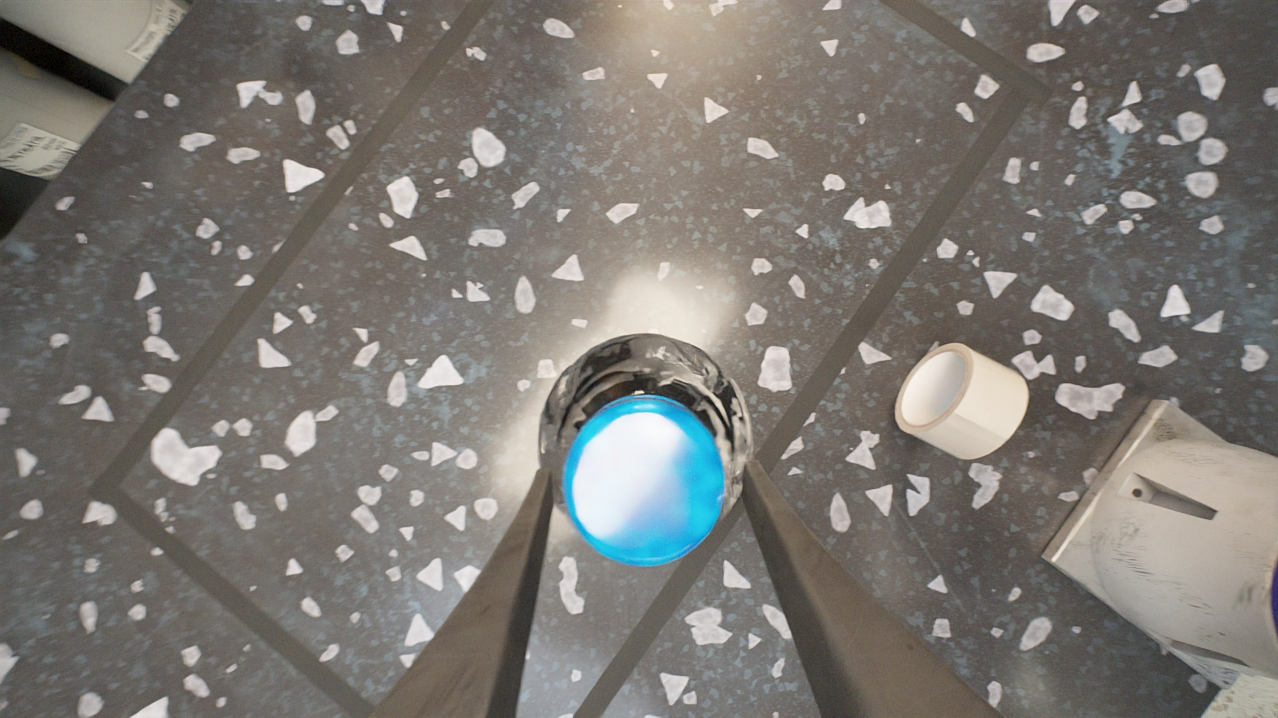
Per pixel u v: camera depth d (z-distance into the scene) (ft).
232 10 1.644
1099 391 1.469
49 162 2.157
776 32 1.571
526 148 1.579
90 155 1.632
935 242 1.513
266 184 1.604
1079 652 1.427
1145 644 1.422
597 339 1.533
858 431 1.488
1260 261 1.474
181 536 1.544
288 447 1.549
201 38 1.643
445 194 1.579
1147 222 1.493
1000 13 1.548
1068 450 1.462
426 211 1.578
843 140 1.543
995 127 1.527
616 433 0.250
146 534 1.548
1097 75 1.526
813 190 1.537
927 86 1.543
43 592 1.550
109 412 1.577
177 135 1.625
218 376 1.571
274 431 1.554
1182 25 1.525
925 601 1.451
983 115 1.531
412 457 1.533
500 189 1.574
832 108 1.550
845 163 1.538
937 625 1.446
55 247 1.617
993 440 1.196
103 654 1.531
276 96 1.621
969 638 1.441
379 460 1.536
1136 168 1.504
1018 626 1.438
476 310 1.553
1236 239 1.481
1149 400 1.462
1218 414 1.453
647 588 1.483
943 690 0.202
